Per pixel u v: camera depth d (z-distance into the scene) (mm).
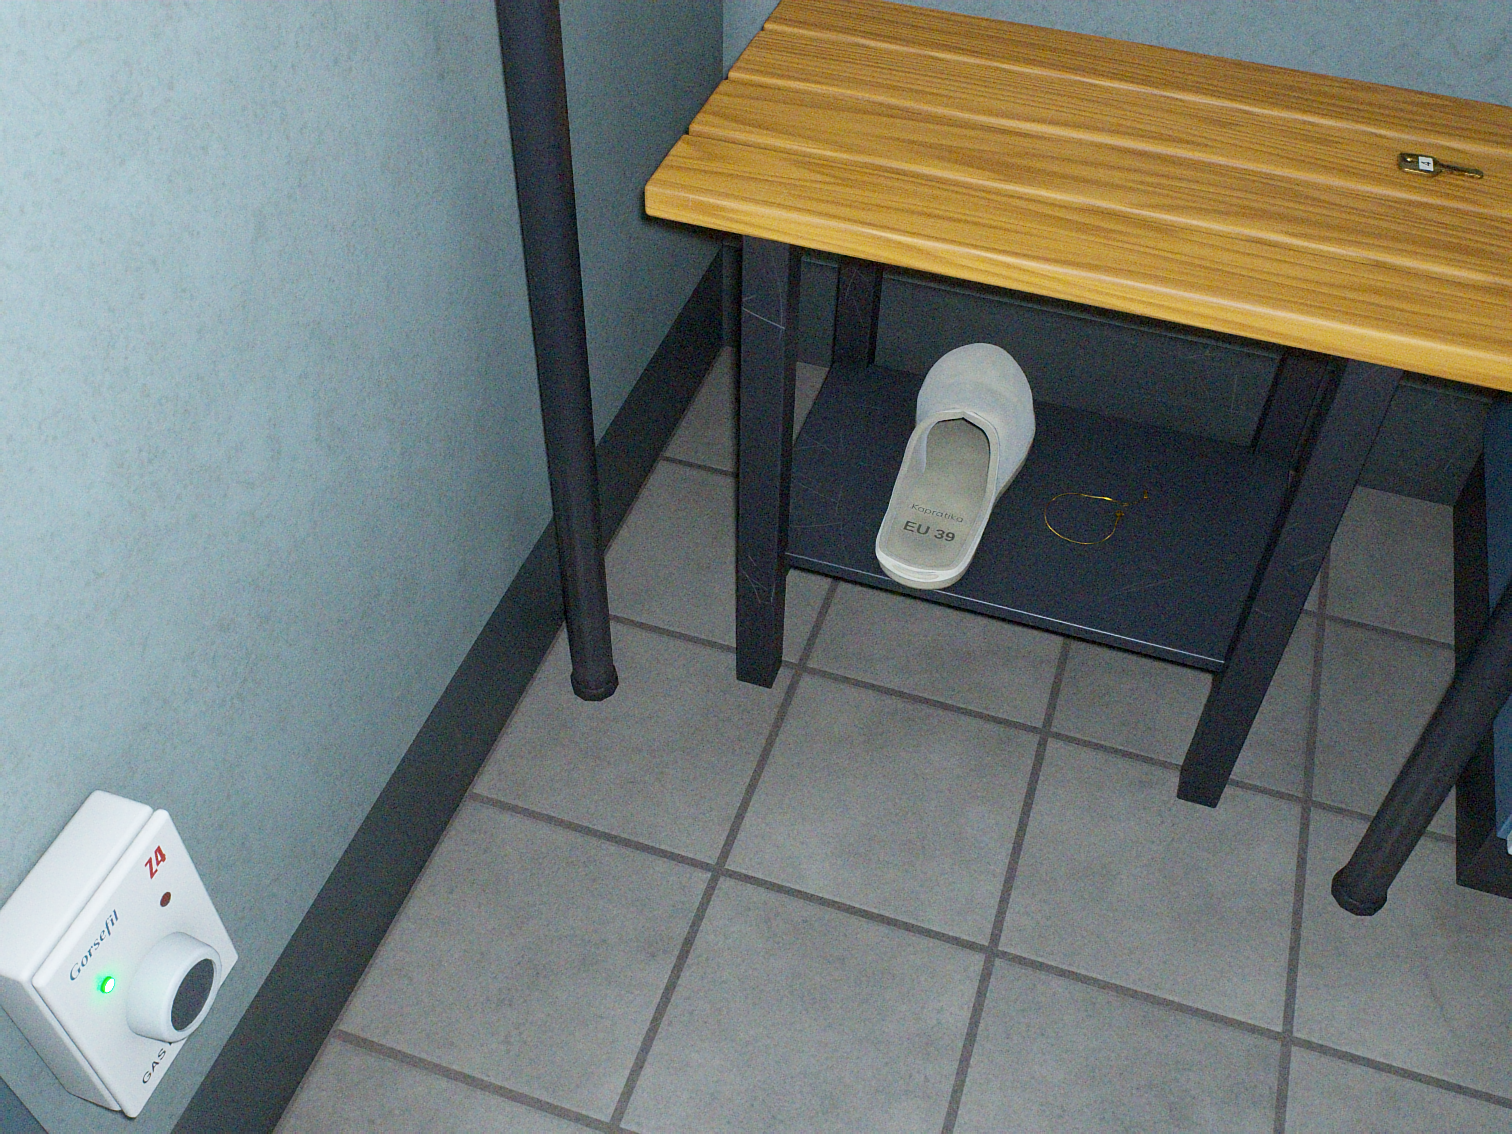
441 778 1020
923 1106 911
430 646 947
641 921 1000
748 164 861
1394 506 1306
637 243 1141
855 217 823
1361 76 1072
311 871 859
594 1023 947
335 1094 910
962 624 1198
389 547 855
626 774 1087
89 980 597
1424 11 1026
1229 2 1066
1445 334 755
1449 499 1303
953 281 1314
